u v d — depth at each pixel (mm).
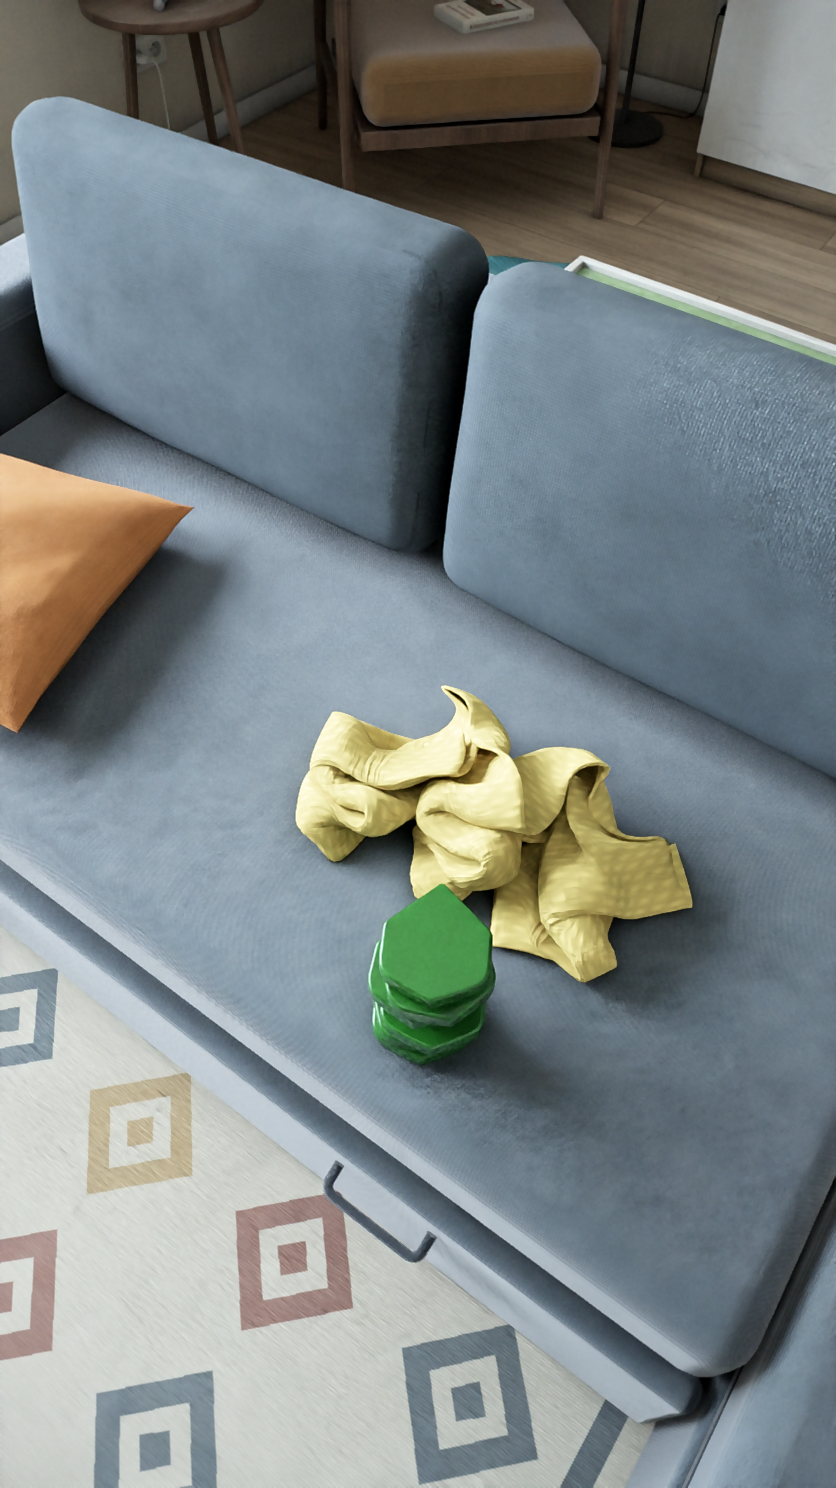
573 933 969
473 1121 910
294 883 1053
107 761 1144
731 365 928
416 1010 843
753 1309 825
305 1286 1214
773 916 1032
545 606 1166
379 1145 991
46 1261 1229
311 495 1299
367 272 1068
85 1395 1146
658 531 1019
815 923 1028
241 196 1126
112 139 1206
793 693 1038
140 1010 1186
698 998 980
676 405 944
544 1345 1093
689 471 965
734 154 2800
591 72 2444
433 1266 1228
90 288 1306
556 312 991
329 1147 1051
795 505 923
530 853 1043
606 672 1225
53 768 1138
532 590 1163
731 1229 857
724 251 2672
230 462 1351
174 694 1203
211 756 1149
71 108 1254
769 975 994
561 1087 929
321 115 3056
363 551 1349
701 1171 885
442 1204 1006
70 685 1210
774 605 992
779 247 2688
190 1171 1292
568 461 1036
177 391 1323
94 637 1256
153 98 2808
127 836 1086
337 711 1188
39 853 1086
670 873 1043
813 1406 781
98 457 1464
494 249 2671
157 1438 1122
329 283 1096
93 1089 1354
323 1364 1166
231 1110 1338
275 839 1085
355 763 1066
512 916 1022
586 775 1079
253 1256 1234
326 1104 1009
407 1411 1139
